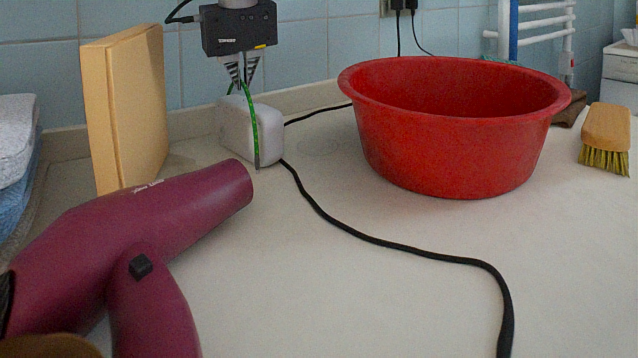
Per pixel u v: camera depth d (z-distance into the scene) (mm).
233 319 260
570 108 645
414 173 432
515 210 388
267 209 414
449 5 1001
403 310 266
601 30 1720
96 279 244
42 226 368
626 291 303
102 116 345
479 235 352
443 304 270
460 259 313
